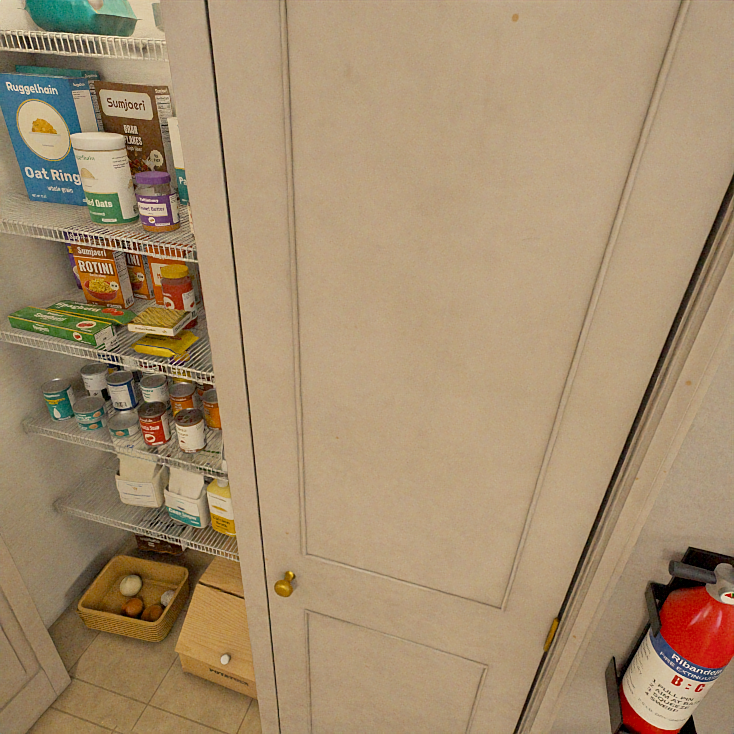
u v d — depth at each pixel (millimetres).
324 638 1001
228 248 624
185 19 509
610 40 425
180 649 1608
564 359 574
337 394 691
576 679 842
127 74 1329
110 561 1892
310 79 504
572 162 476
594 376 574
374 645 964
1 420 1473
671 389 545
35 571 1698
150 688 1649
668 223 479
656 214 478
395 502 762
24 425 1536
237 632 1592
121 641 1773
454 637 883
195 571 2018
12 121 1215
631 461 602
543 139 473
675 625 623
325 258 595
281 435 759
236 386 734
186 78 537
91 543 1931
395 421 686
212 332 697
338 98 505
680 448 586
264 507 854
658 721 690
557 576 743
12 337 1458
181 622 1838
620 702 723
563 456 638
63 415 1541
